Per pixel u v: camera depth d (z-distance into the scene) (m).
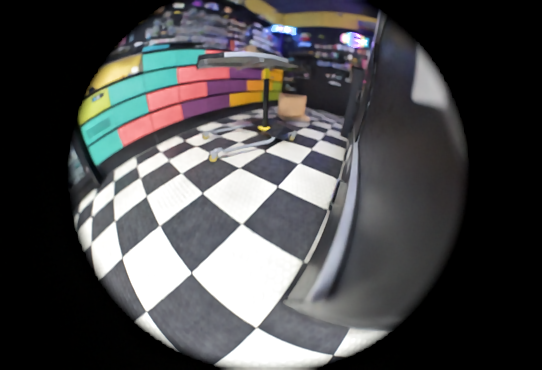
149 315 0.132
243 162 0.912
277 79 2.433
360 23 0.993
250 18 1.361
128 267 0.246
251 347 0.145
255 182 0.752
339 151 1.145
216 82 1.416
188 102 1.248
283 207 0.618
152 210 0.520
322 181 0.781
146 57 0.533
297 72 2.696
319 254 0.297
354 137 0.764
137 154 0.987
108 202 0.466
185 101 1.240
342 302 0.069
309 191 0.709
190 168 0.835
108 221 0.365
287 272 0.377
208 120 1.690
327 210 0.603
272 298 0.299
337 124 2.045
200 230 0.487
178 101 1.133
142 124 0.884
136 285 0.205
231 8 0.955
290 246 0.461
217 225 0.517
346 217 0.285
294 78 2.947
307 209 0.610
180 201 0.598
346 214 0.292
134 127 0.815
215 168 0.845
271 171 0.842
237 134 1.342
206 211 0.570
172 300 0.226
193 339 0.127
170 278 0.293
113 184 0.611
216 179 0.757
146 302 0.171
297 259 0.416
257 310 0.262
